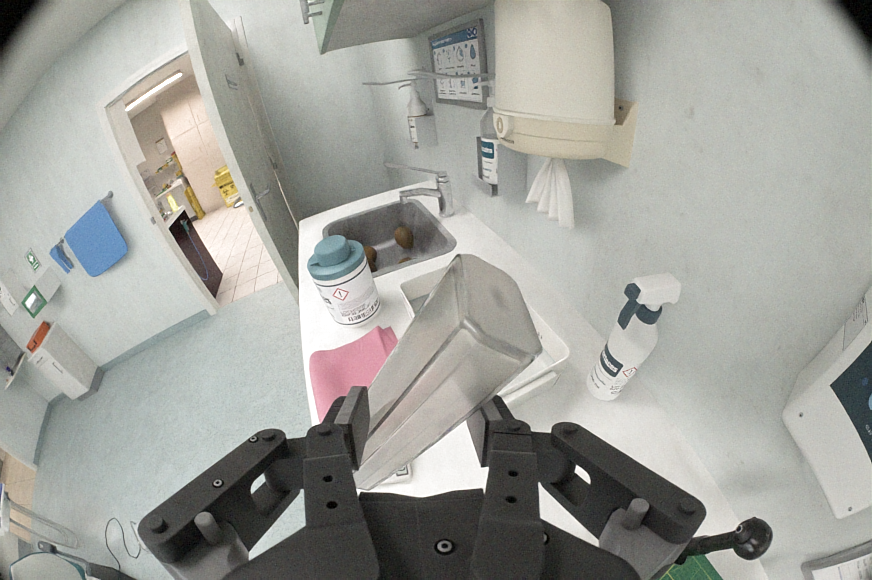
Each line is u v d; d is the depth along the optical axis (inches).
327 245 20.85
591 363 19.81
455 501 2.37
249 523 2.25
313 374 20.42
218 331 78.34
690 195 10.08
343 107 61.42
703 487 11.64
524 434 3.40
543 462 3.33
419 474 16.04
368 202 43.26
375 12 13.76
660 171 11.18
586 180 16.73
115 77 23.31
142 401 60.63
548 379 15.63
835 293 3.85
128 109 77.38
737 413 10.03
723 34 3.68
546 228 23.38
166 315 75.52
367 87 59.76
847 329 2.99
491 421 3.87
